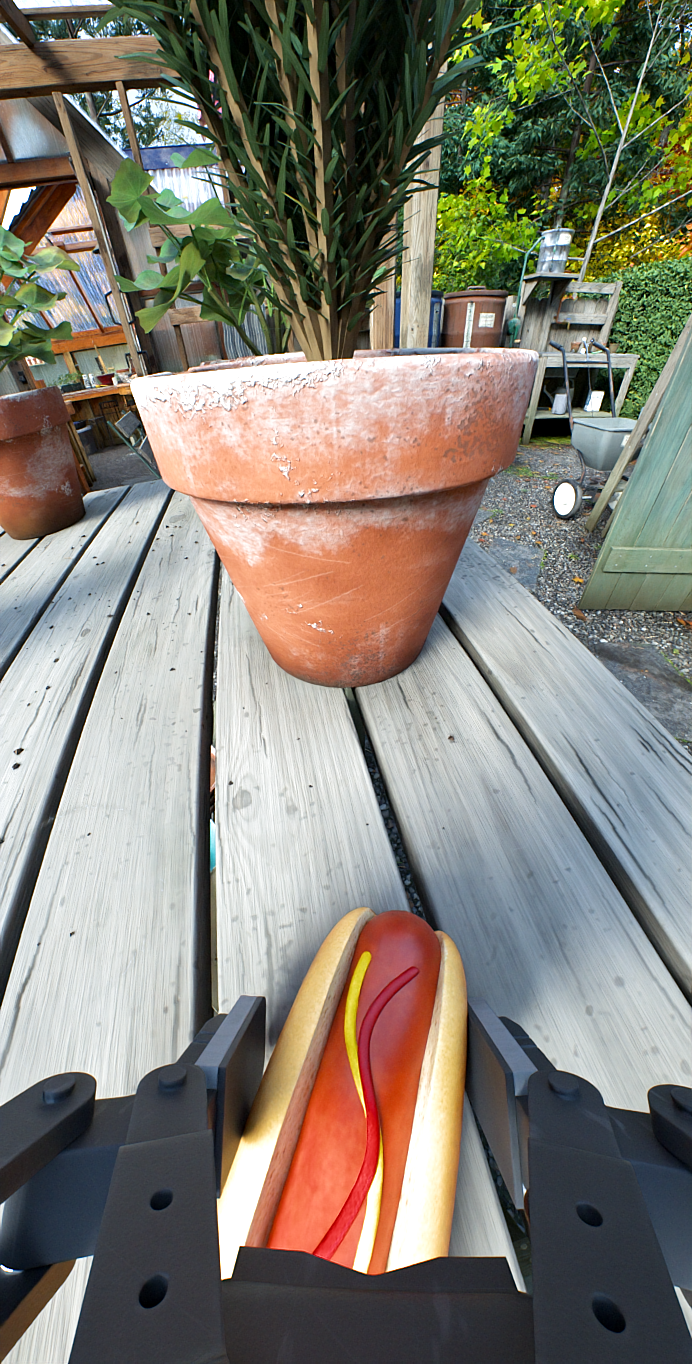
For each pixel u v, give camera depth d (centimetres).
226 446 9.9
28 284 29.9
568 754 16.3
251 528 12.7
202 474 11.0
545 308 339.7
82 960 11.5
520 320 338.0
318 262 10.9
